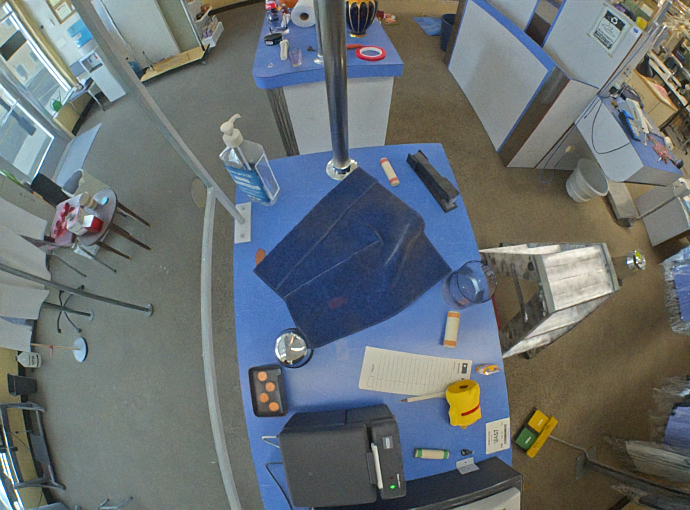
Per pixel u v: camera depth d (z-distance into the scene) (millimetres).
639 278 1477
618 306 1417
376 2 702
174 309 1452
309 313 533
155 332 1406
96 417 1194
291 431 358
